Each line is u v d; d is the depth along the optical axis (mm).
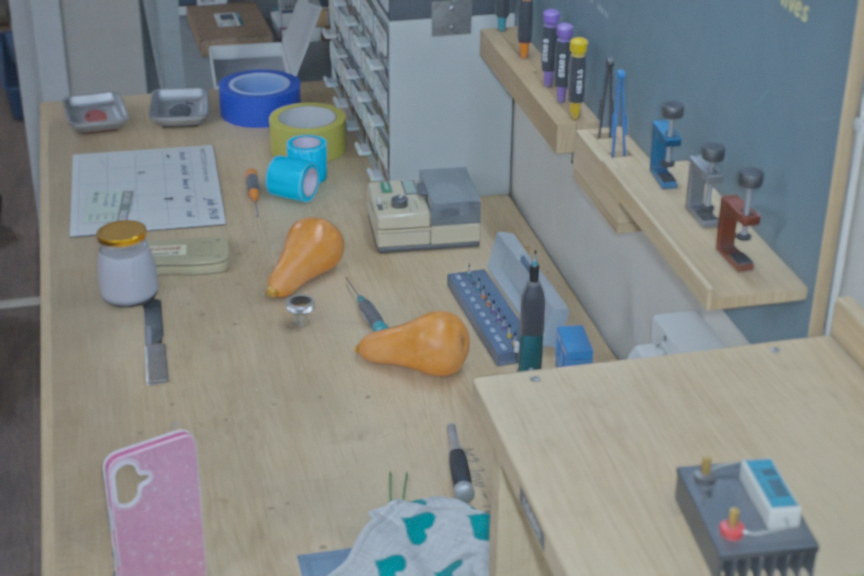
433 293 1686
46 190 1922
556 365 1541
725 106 1190
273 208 1879
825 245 1052
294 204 1890
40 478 2878
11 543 2702
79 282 1704
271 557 1272
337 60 2178
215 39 2530
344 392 1503
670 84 1301
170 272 1718
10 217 3888
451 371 1507
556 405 940
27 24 3145
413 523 1288
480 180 1903
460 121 1856
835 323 1010
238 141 2068
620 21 1408
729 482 831
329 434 1437
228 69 2467
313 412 1470
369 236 1812
